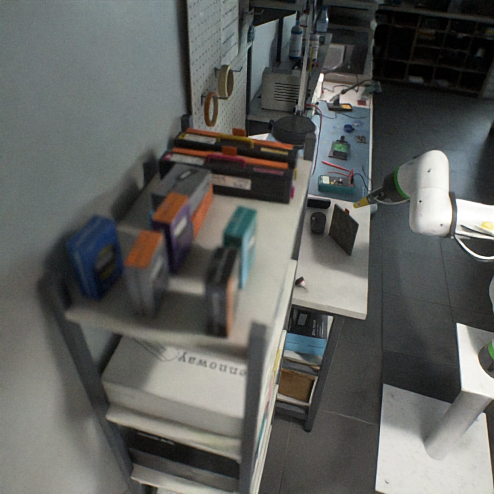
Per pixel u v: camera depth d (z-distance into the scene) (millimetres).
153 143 916
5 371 568
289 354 1696
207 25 1055
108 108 709
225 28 1207
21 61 494
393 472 1819
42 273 613
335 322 1428
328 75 2937
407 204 3406
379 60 5721
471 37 4880
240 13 1335
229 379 809
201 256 730
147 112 858
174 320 623
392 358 2285
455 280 2758
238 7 1298
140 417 838
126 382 797
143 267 552
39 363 644
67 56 576
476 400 1531
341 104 2595
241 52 1440
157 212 642
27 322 598
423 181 1099
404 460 1859
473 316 2526
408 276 2773
